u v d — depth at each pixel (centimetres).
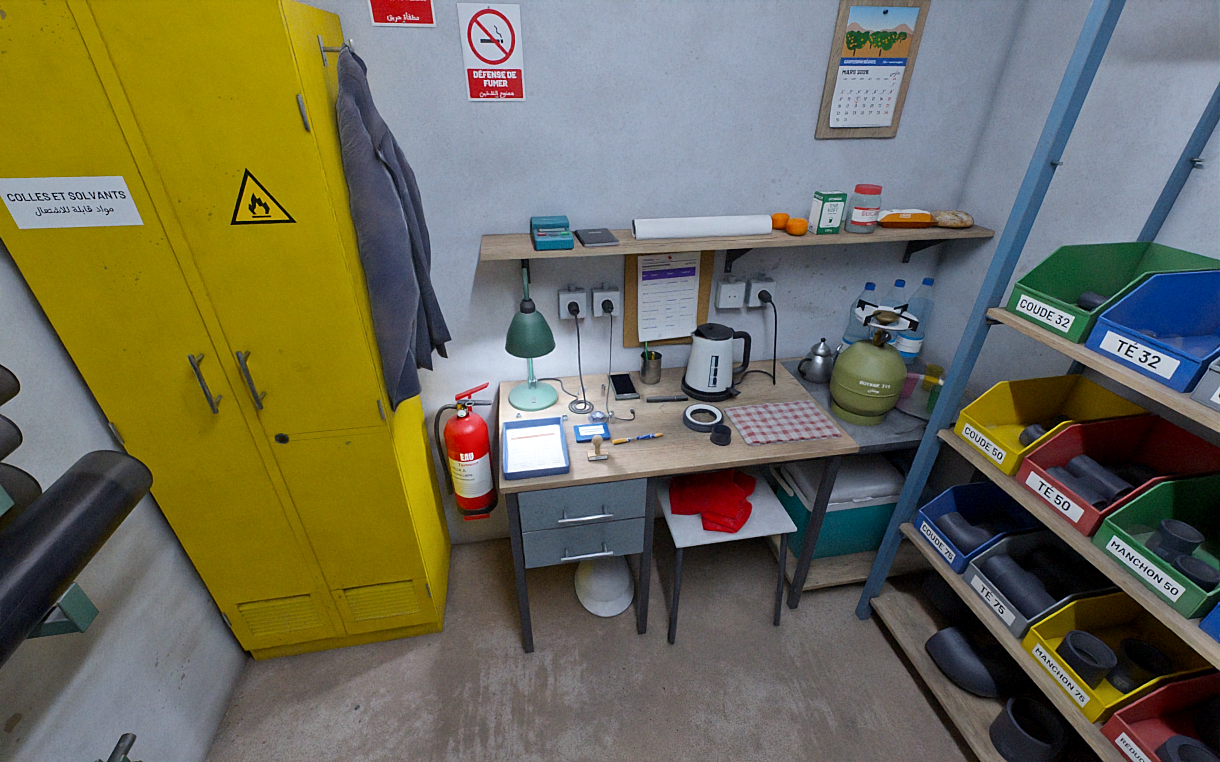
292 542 149.1
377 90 133.3
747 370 190.3
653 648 178.7
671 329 181.6
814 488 181.1
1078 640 122.2
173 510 136.8
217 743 152.5
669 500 176.4
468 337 171.8
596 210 158.5
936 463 199.3
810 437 154.7
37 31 86.2
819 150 161.5
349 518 148.4
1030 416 145.8
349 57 110.0
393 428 140.8
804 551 177.6
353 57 113.0
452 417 176.0
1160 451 124.5
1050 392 142.3
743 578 203.7
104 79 90.5
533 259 162.6
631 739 154.4
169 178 99.8
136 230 103.2
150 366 117.0
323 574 157.3
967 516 164.3
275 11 90.3
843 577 190.2
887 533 169.6
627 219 161.6
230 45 91.5
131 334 112.8
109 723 118.3
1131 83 127.2
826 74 150.4
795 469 190.8
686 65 143.1
